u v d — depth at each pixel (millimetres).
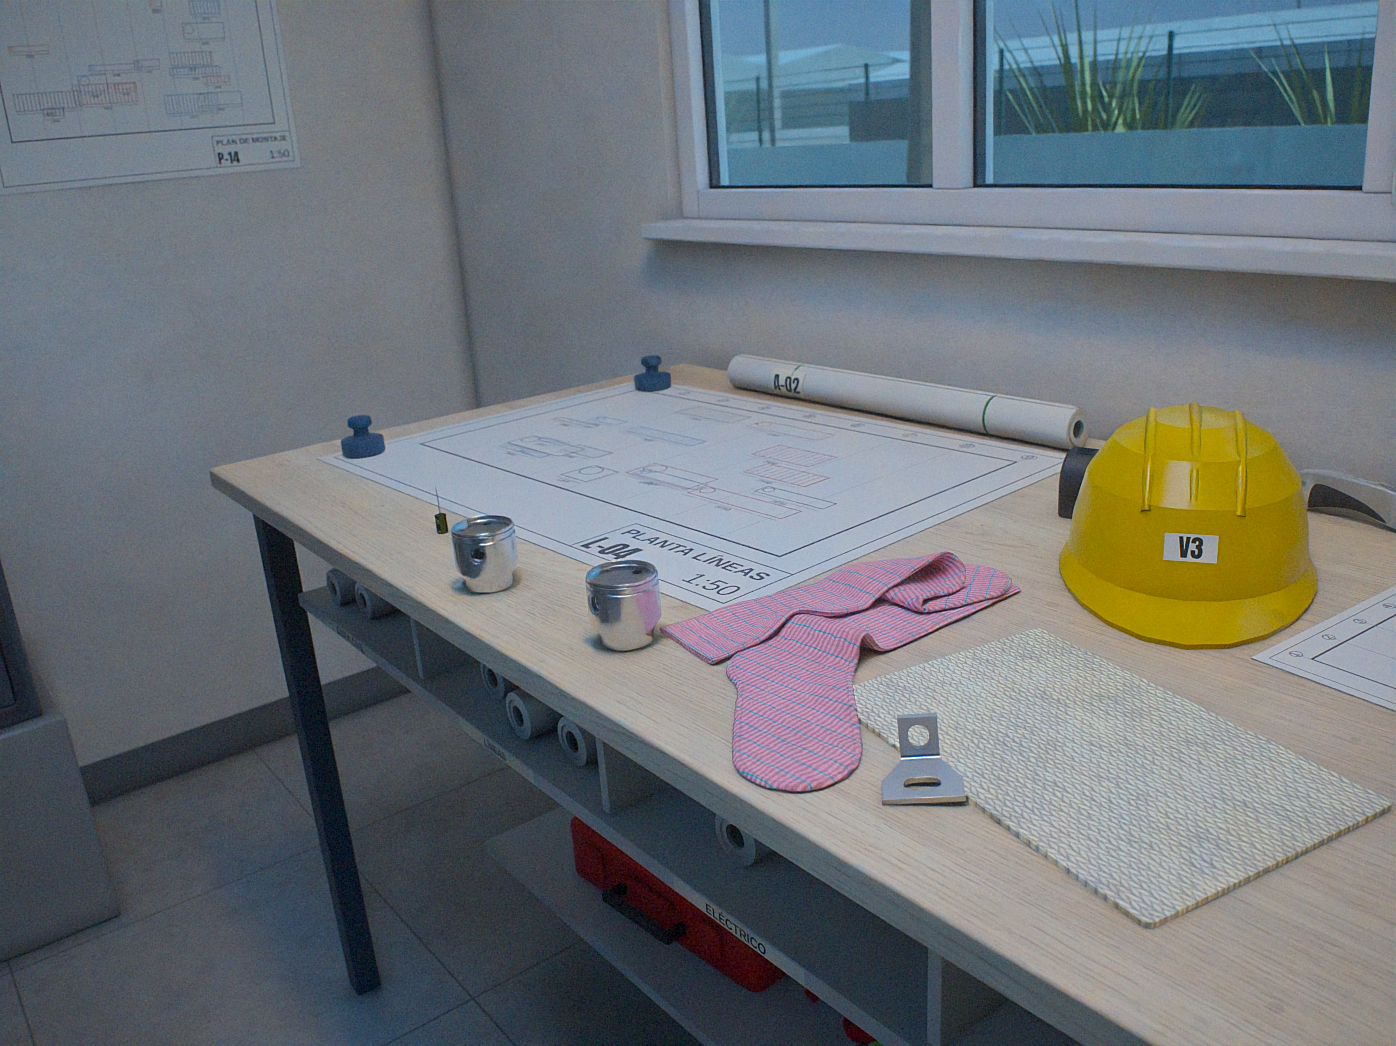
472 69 2463
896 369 1712
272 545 1602
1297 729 745
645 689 867
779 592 1016
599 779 1111
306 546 1313
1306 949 550
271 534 1598
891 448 1446
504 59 2352
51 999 1874
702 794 757
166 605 2473
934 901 609
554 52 2204
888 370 1725
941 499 1242
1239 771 696
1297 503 925
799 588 1022
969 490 1265
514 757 1165
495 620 1012
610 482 1387
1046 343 1491
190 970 1930
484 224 2588
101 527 2355
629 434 1602
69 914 2025
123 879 2194
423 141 2610
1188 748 726
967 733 765
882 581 979
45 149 2141
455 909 2051
